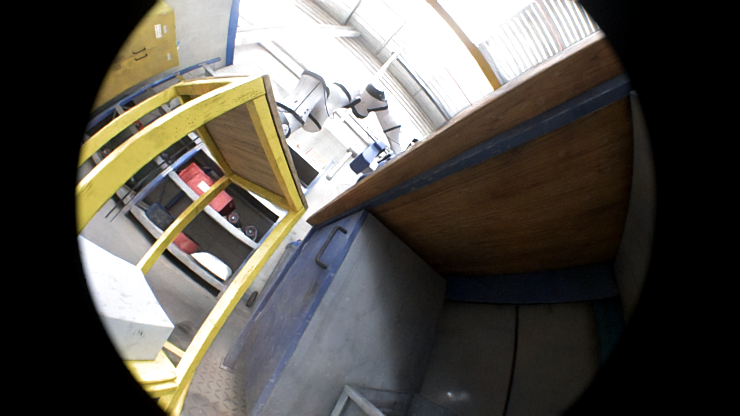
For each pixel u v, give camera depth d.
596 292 0.253
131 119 0.193
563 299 0.325
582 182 0.215
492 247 0.469
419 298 0.572
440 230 0.518
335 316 0.377
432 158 0.349
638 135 0.087
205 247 1.540
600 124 0.141
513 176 0.290
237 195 1.907
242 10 2.815
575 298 0.297
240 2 1.357
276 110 0.262
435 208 0.456
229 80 0.207
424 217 0.505
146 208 1.091
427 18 4.740
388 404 0.356
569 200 0.252
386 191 0.479
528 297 0.418
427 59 5.966
